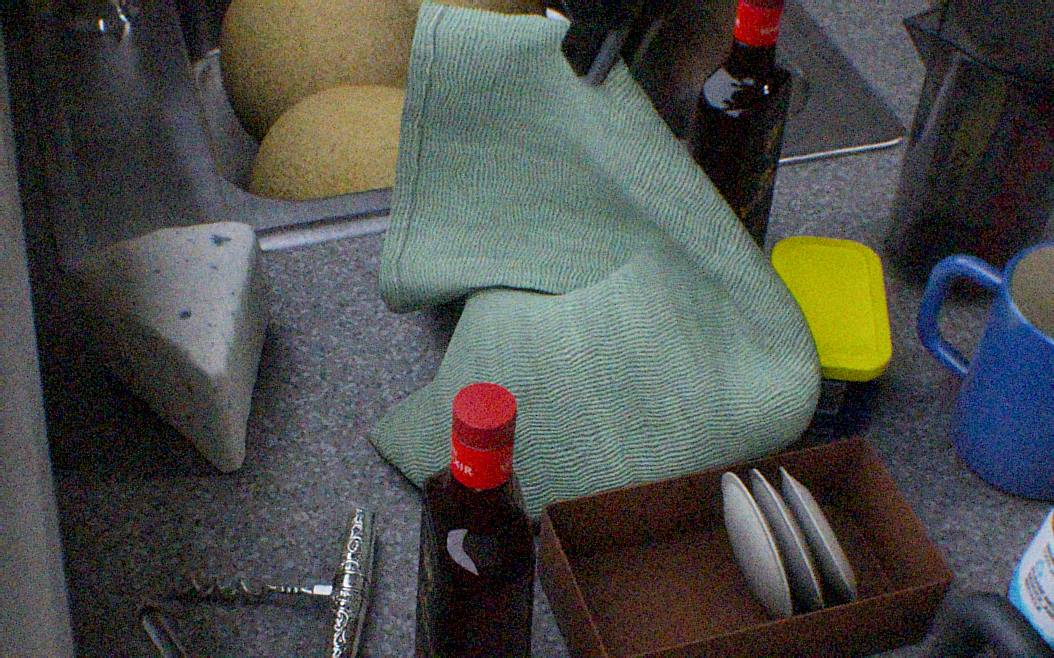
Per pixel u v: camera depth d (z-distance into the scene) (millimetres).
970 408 626
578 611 542
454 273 618
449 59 575
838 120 824
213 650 572
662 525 600
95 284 624
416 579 597
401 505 625
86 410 662
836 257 667
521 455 594
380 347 692
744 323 578
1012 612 342
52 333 697
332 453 645
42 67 851
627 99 550
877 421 662
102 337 649
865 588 594
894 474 640
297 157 856
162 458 642
